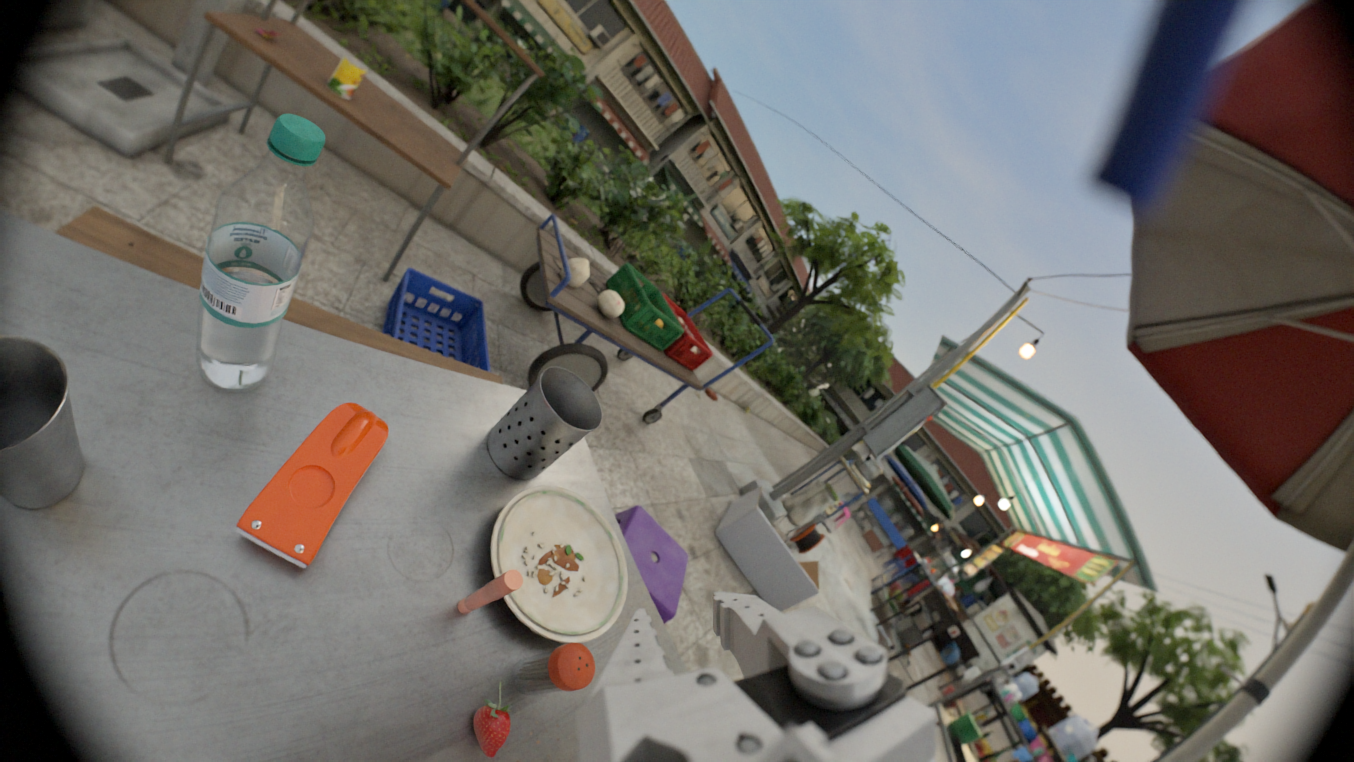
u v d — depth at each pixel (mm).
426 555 216
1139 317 746
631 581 390
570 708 207
